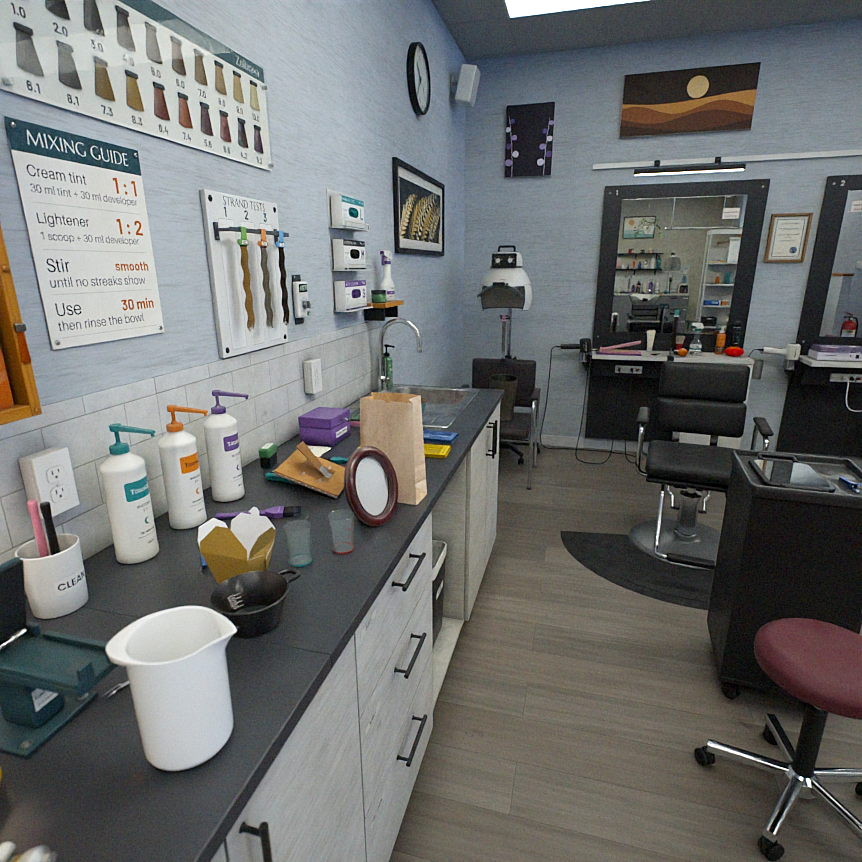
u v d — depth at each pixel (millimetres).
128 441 1235
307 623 939
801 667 1384
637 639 2288
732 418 3020
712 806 1583
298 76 1839
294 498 1447
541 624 2386
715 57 3713
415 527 1293
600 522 3329
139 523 1116
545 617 2434
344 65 2163
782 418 4202
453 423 2128
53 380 1057
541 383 4646
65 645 726
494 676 2086
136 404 1250
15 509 995
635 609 2487
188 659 619
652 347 4304
